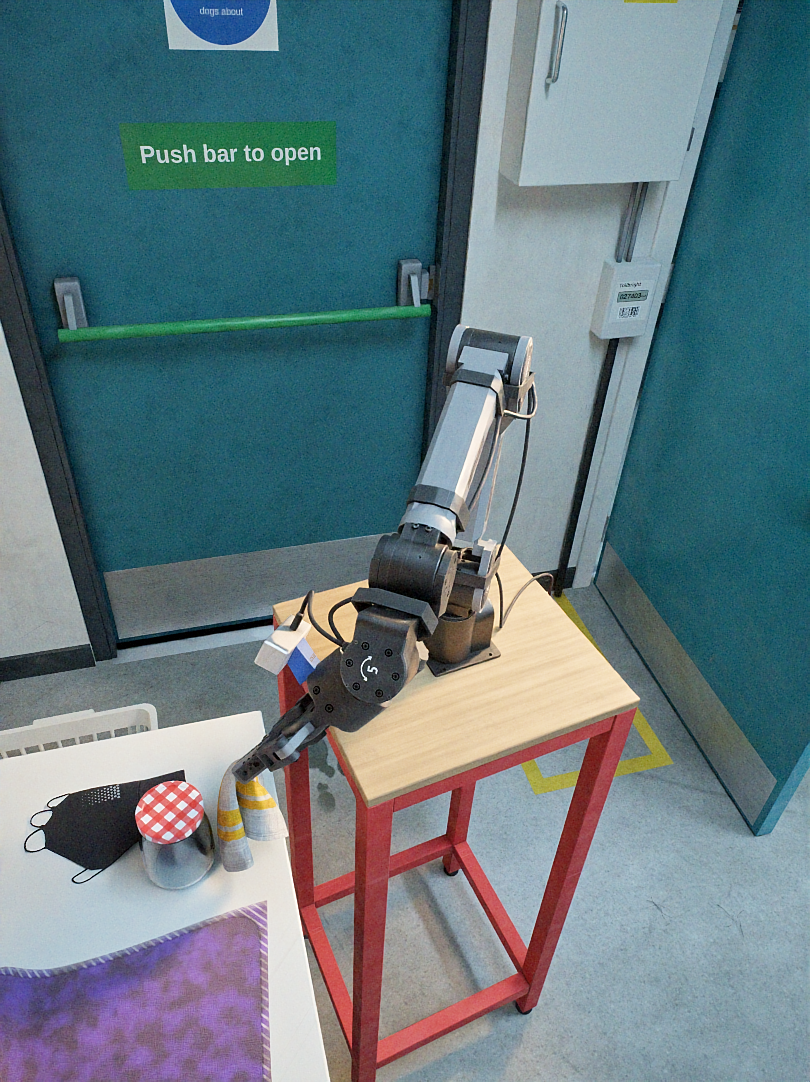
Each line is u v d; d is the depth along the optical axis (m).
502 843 1.920
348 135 1.681
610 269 1.926
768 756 1.873
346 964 1.691
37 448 1.863
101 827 0.909
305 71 1.590
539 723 1.014
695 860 1.910
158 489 2.070
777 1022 1.645
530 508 2.386
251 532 2.234
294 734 0.760
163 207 1.669
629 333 2.028
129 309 1.775
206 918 0.843
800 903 1.842
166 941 0.820
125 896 0.858
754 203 1.704
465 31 1.582
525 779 2.062
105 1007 0.771
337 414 2.079
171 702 2.203
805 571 1.682
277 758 0.761
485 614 1.064
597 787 1.154
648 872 1.881
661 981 1.695
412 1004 1.637
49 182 1.587
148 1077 0.729
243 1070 0.736
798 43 1.542
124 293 1.752
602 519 2.476
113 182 1.616
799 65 1.546
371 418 2.114
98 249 1.684
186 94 1.559
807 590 1.683
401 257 1.871
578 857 1.273
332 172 1.716
